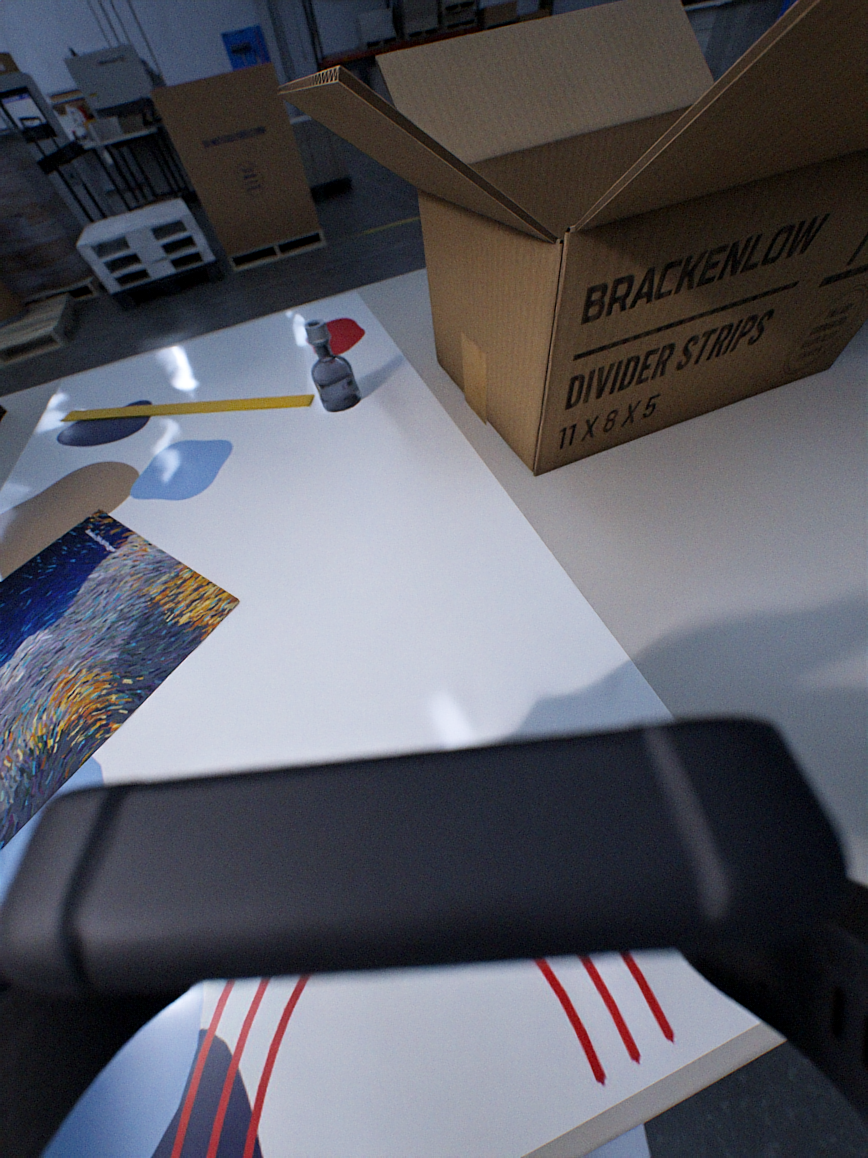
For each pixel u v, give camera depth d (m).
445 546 0.244
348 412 0.356
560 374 0.207
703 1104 0.549
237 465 0.330
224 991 0.136
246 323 0.536
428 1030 0.124
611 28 0.287
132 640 0.234
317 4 9.669
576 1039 0.118
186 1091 0.123
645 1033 0.117
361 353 0.426
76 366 2.703
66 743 0.200
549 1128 0.109
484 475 0.278
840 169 0.173
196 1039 0.130
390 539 0.254
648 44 0.289
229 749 0.187
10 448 0.413
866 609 0.184
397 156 0.177
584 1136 0.108
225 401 0.400
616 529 0.233
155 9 8.938
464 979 0.130
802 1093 0.542
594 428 0.251
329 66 10.502
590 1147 0.107
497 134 0.274
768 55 0.085
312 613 0.228
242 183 3.182
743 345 0.240
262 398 0.392
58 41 8.810
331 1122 0.115
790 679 0.171
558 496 0.256
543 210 0.311
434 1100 0.115
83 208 4.602
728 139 0.118
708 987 0.121
